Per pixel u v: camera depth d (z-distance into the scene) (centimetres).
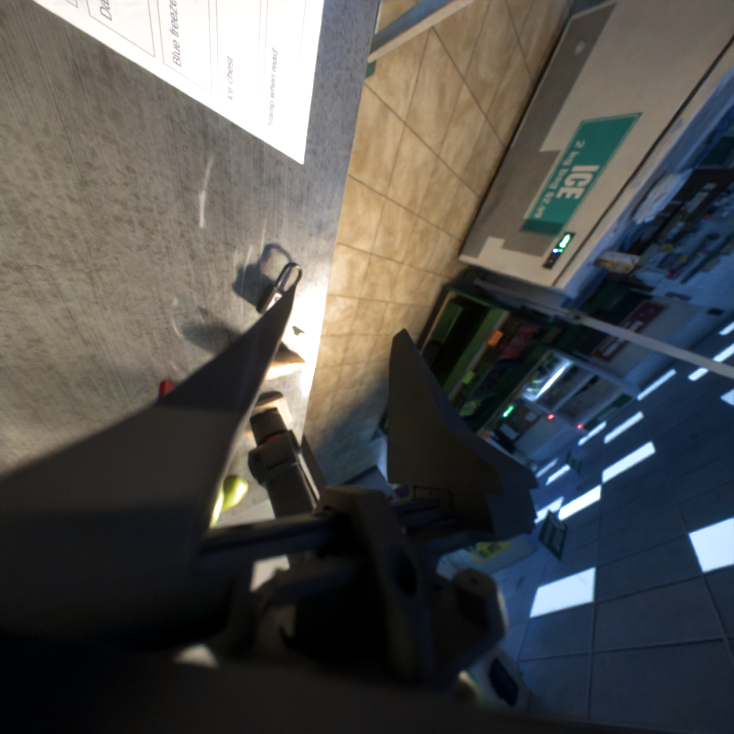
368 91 87.5
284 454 33.1
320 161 25.2
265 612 5.2
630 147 104.6
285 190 24.9
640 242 289.0
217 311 27.9
